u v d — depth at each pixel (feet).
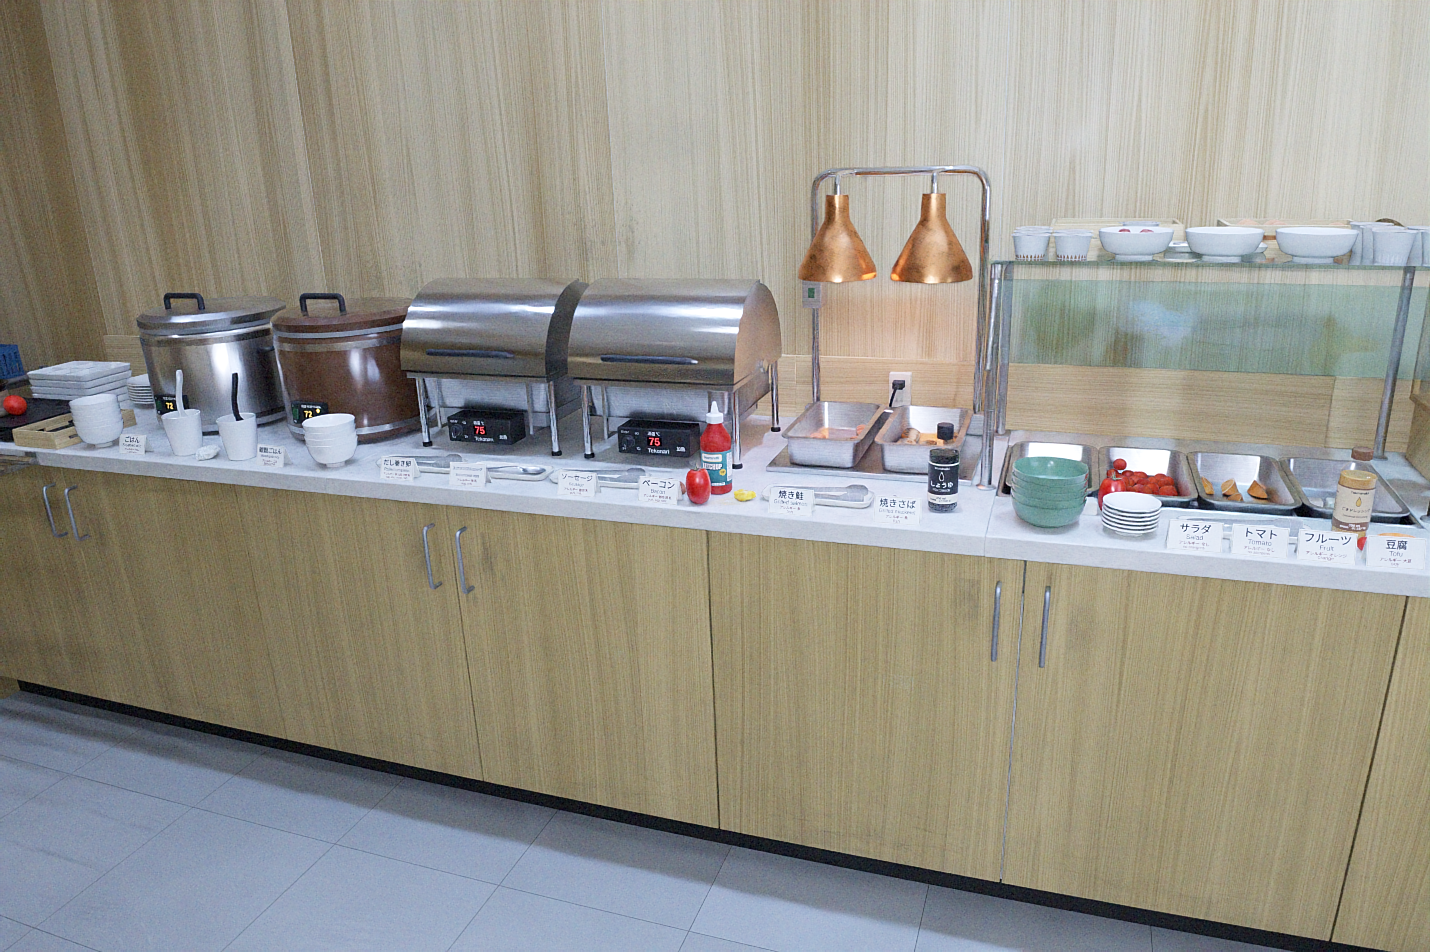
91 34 9.612
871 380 7.992
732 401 6.903
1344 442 6.955
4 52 10.067
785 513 6.155
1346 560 5.123
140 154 9.867
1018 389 7.622
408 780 8.397
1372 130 6.372
